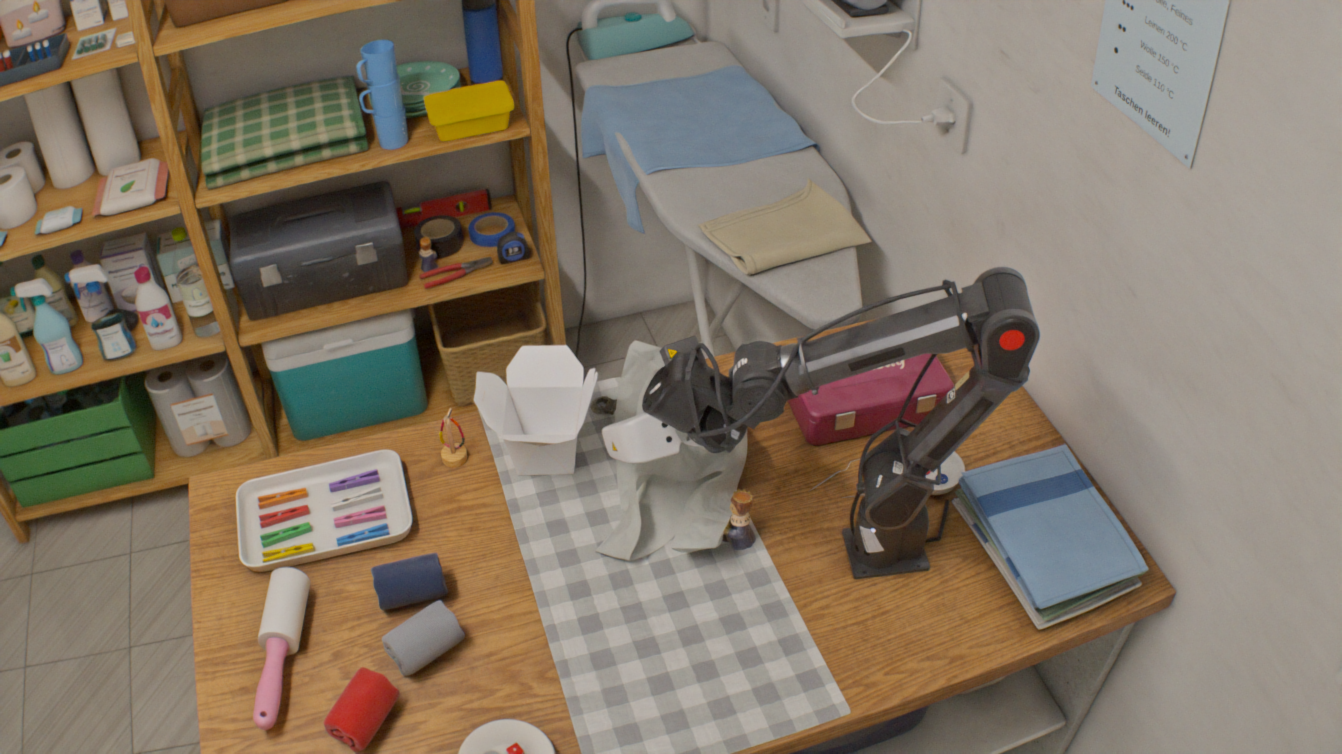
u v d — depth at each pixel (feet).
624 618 4.289
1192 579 4.132
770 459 4.925
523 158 8.807
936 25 5.240
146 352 7.741
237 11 6.484
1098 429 4.666
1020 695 5.360
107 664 7.418
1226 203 3.523
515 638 4.227
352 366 8.423
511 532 4.640
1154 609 4.261
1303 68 2.970
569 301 10.085
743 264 6.012
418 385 8.791
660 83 7.659
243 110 7.451
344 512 4.716
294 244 7.698
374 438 5.080
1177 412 4.068
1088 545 4.239
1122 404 4.444
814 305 5.743
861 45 6.116
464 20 7.658
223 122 7.345
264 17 6.408
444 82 7.844
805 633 4.206
